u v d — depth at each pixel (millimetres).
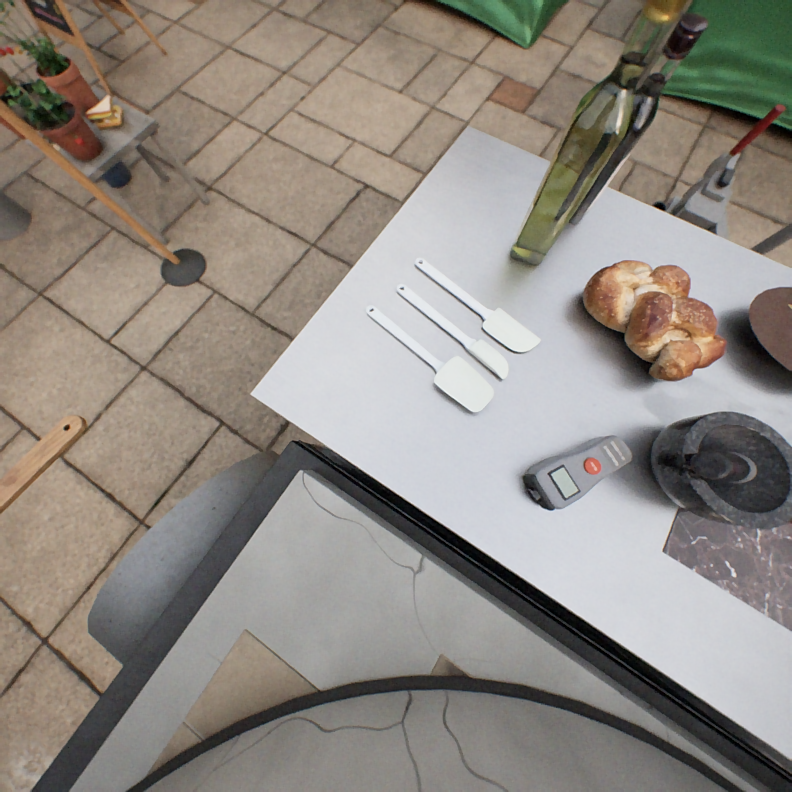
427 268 457
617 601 344
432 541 408
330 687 325
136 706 321
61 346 1523
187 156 1863
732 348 427
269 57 2108
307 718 296
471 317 442
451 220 489
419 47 2129
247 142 1894
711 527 363
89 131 1237
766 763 356
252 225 1721
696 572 350
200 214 1743
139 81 2049
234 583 352
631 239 478
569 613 526
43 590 1231
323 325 439
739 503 327
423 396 410
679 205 1102
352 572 355
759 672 325
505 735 262
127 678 368
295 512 373
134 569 667
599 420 400
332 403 408
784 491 310
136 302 1589
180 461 1368
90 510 1313
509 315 438
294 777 236
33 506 1319
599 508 371
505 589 392
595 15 2220
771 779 341
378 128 1920
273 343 1523
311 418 402
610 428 397
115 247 1684
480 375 399
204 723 316
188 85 2037
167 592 655
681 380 415
